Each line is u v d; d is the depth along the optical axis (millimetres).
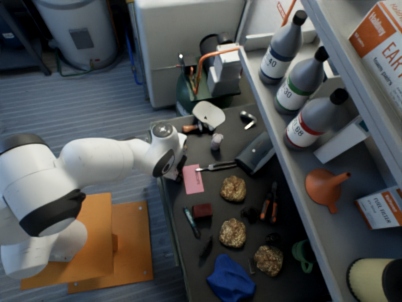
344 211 713
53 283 985
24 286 972
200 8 1265
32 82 2106
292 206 1144
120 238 1736
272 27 1172
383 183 757
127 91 2168
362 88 423
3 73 2105
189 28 1363
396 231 708
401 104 411
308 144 716
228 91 1347
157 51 1454
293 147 748
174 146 874
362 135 590
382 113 403
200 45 1361
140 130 2052
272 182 1175
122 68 2245
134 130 2047
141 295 1641
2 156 479
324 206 712
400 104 413
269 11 1167
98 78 2184
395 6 407
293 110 774
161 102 1945
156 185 1908
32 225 457
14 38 1907
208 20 1347
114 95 2141
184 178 1136
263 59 797
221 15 1339
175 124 1228
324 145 710
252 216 1109
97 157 530
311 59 636
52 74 2151
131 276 1660
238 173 1173
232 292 960
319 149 735
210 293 985
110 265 1028
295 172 740
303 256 964
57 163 513
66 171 513
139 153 834
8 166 472
